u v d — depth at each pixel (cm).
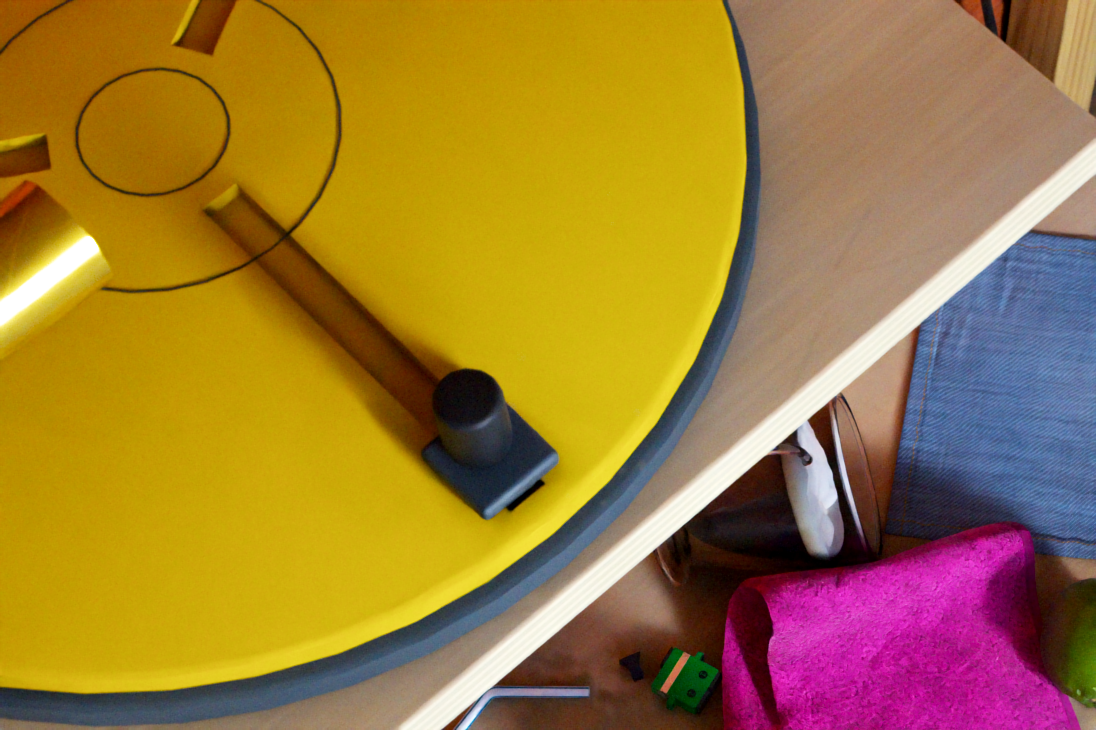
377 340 58.1
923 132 62.9
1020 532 118.5
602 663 119.8
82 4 61.6
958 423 125.1
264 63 60.9
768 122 63.0
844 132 62.9
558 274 58.4
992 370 126.4
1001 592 118.8
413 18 61.5
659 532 59.2
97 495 55.9
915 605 117.0
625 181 59.5
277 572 55.1
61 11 61.5
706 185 59.4
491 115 60.3
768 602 113.6
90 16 61.4
